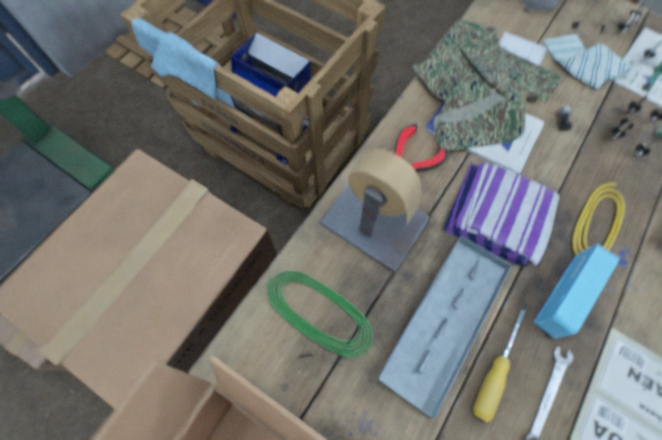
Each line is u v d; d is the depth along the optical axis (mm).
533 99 858
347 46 1136
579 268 655
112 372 727
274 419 410
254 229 846
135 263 814
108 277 802
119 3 2023
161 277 802
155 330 759
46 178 1588
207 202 873
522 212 726
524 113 801
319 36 1465
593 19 970
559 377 627
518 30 955
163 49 1145
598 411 609
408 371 634
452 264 708
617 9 985
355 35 1155
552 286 693
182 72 1186
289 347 651
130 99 1952
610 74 875
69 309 775
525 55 920
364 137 1856
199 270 808
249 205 1709
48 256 821
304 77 1483
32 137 1622
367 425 603
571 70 885
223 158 1732
